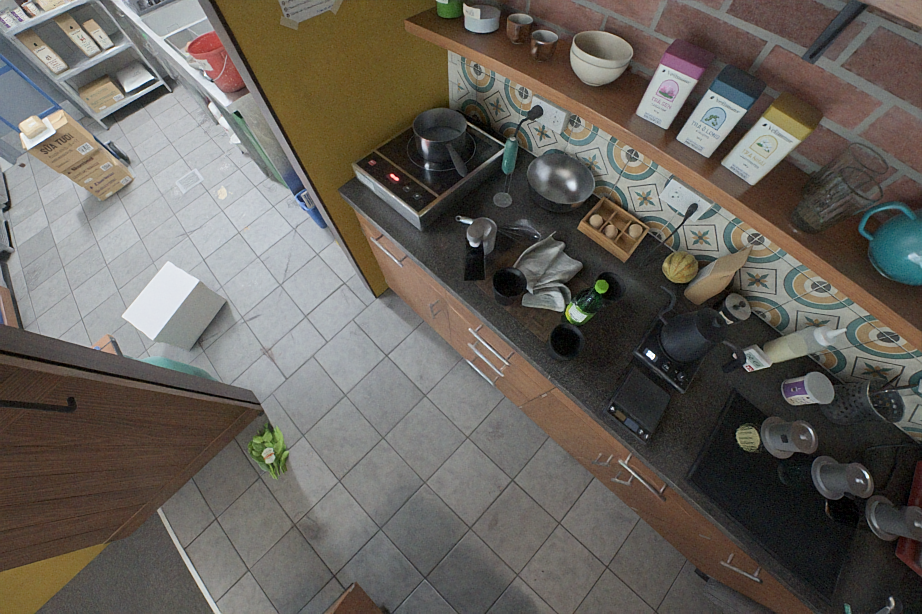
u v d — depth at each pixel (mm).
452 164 964
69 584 1205
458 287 887
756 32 480
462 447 1534
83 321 1781
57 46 2216
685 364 766
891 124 425
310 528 1368
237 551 1312
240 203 2166
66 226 2109
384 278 1782
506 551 1341
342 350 1730
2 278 1795
